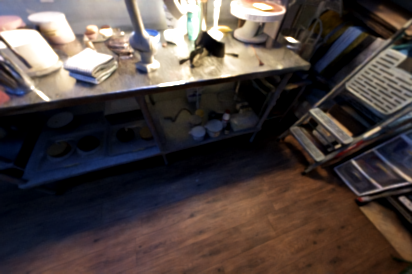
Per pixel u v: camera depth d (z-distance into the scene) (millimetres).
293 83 1279
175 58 810
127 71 709
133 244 1052
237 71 761
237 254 1048
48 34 795
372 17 944
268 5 927
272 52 919
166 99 1683
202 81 705
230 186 1339
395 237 1156
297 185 1377
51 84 620
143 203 1217
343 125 1237
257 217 1197
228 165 1464
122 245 1045
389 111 865
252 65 807
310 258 1055
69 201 1197
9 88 543
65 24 818
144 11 1017
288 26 1214
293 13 1141
